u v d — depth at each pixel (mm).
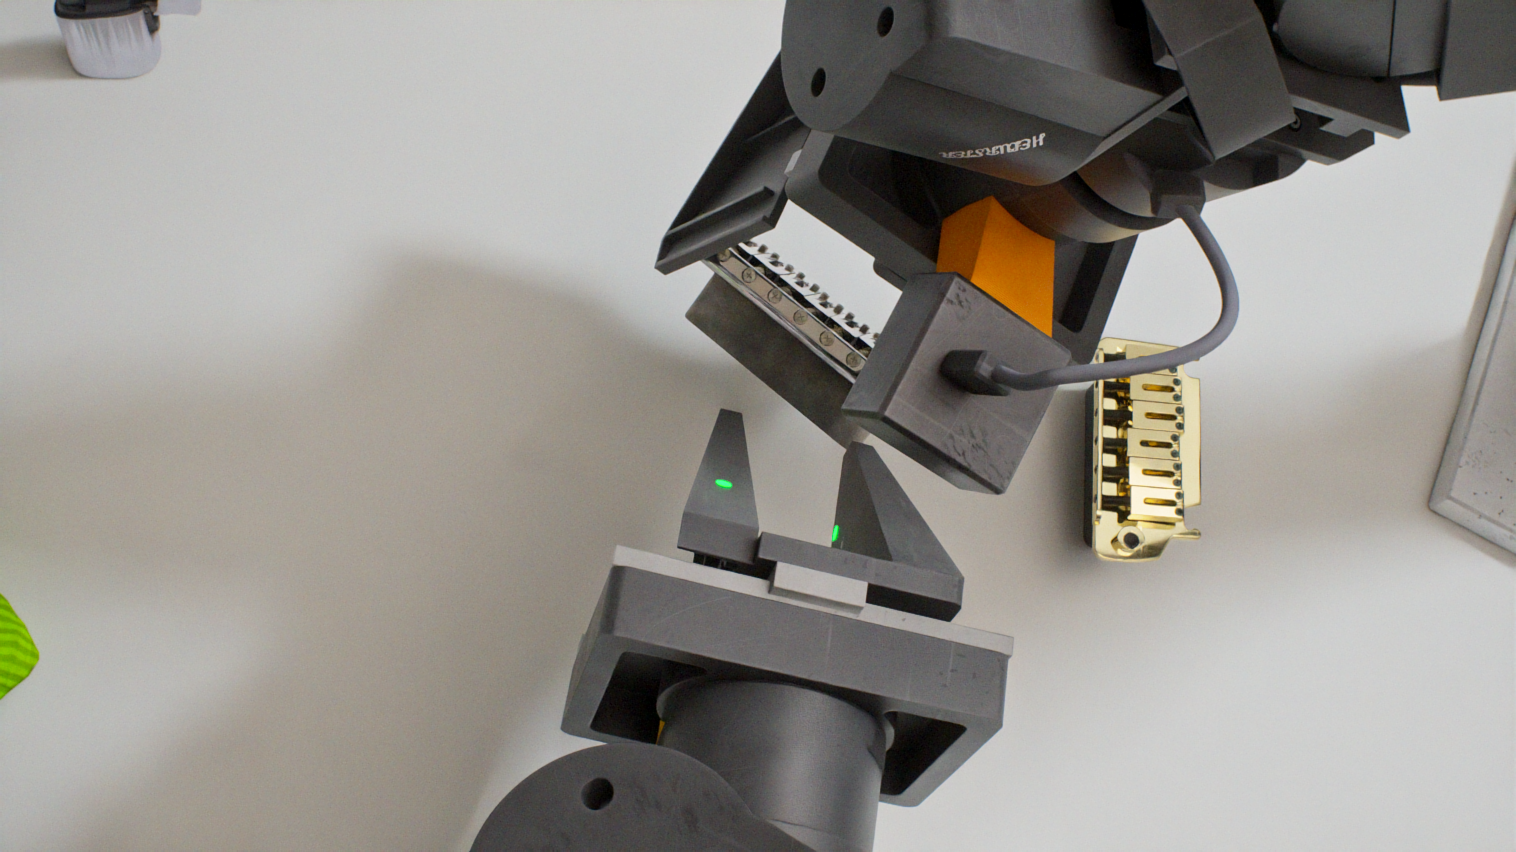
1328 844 612
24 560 577
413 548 599
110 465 592
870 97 363
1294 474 657
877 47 363
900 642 418
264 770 567
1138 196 422
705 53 678
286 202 633
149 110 637
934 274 436
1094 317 497
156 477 593
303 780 568
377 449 608
